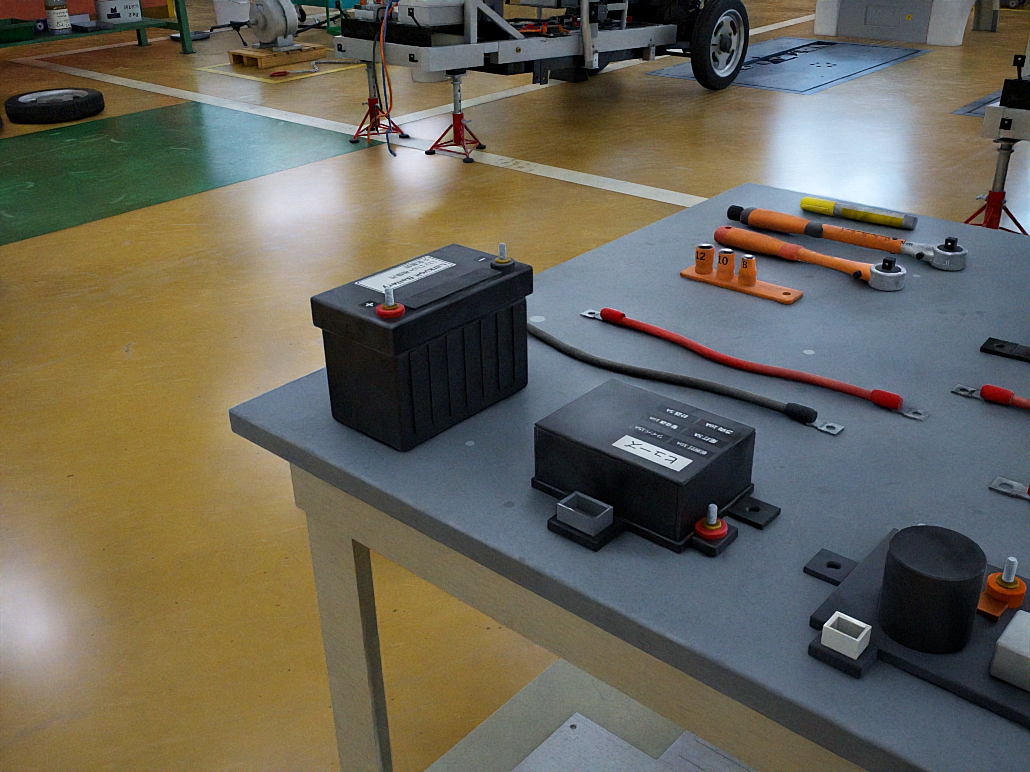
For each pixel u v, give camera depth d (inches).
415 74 229.46
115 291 119.79
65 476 83.47
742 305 38.28
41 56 272.47
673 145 174.27
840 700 20.37
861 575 23.36
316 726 58.66
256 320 111.22
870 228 45.75
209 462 84.93
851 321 36.75
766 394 31.95
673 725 45.78
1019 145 169.21
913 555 20.89
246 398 94.98
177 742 57.82
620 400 27.60
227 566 72.25
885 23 263.99
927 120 186.22
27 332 109.71
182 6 266.77
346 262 126.76
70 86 234.06
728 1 205.70
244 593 69.53
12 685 62.17
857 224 46.28
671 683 24.45
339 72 242.18
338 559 33.46
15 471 84.34
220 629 66.30
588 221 138.92
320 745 57.39
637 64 242.79
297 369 100.20
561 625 26.49
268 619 67.08
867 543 24.96
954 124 183.07
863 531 25.40
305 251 130.70
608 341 35.70
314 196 152.25
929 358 33.94
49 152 179.43
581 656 26.40
